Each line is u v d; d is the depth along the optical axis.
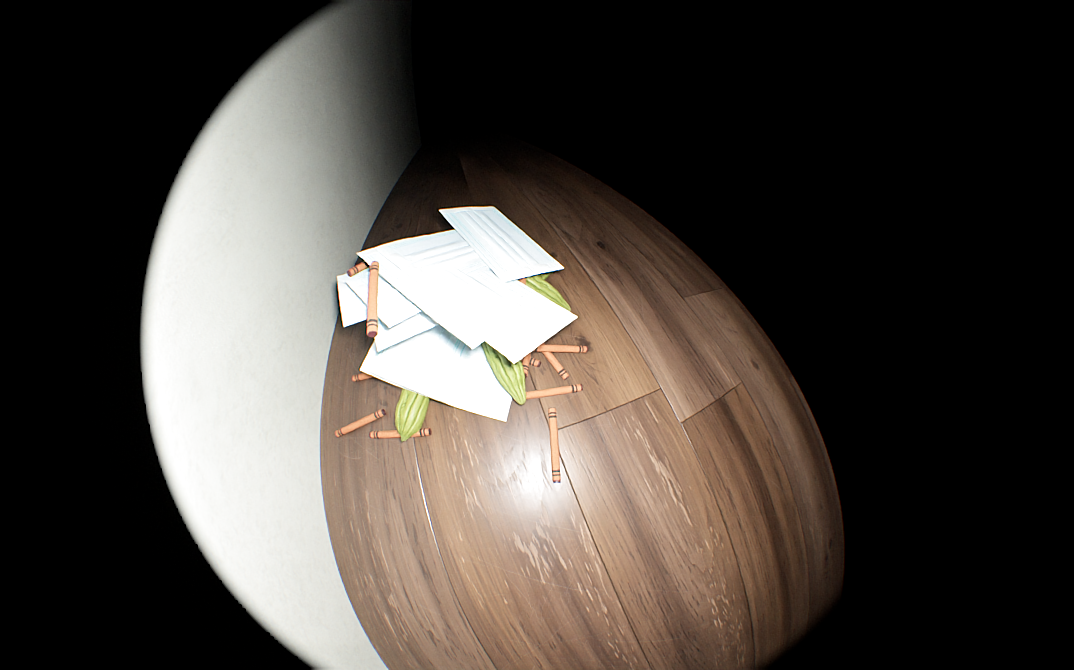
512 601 0.133
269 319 0.154
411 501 0.186
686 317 0.349
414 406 0.218
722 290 0.404
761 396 0.265
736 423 0.243
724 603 0.098
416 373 0.222
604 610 0.125
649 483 0.208
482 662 0.074
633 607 0.123
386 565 0.136
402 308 0.175
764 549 0.130
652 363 0.296
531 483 0.210
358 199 0.419
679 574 0.141
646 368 0.291
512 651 0.090
